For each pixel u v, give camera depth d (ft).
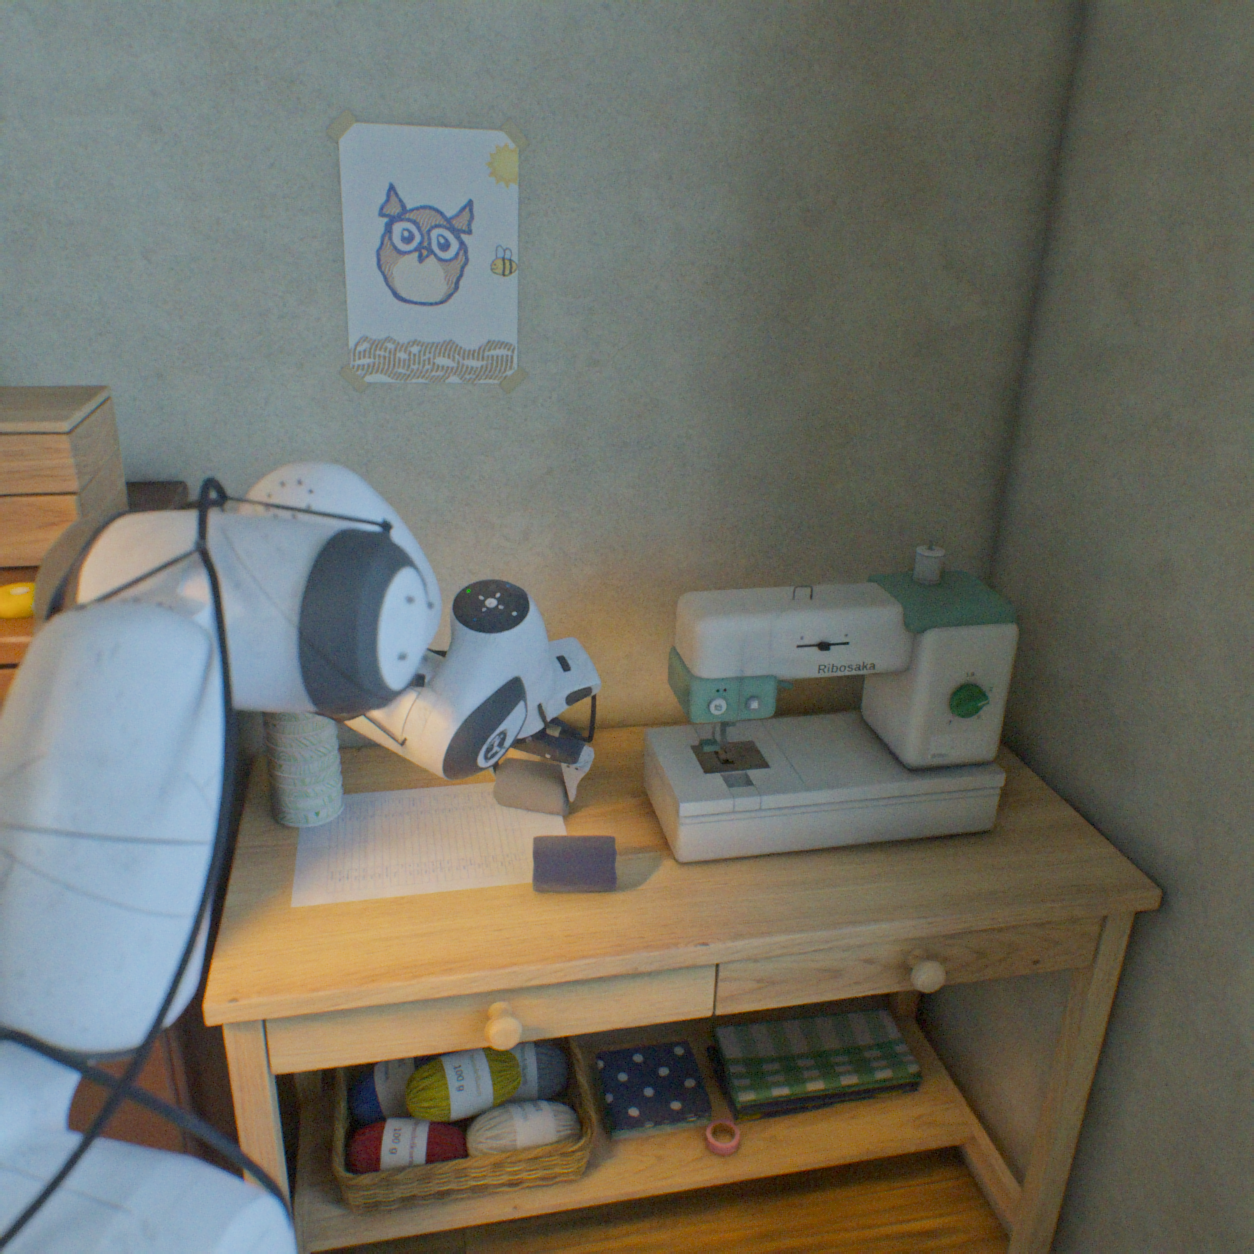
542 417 4.274
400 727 3.144
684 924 3.600
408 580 1.938
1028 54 4.132
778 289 4.276
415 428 4.187
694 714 3.781
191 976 1.671
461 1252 4.986
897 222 4.273
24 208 3.639
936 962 3.725
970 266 4.404
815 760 4.070
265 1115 3.475
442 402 4.171
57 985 1.502
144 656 1.612
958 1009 5.499
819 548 4.751
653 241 4.106
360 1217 4.550
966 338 4.520
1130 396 3.973
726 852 3.889
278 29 3.595
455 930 3.539
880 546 4.810
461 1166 4.487
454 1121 4.996
